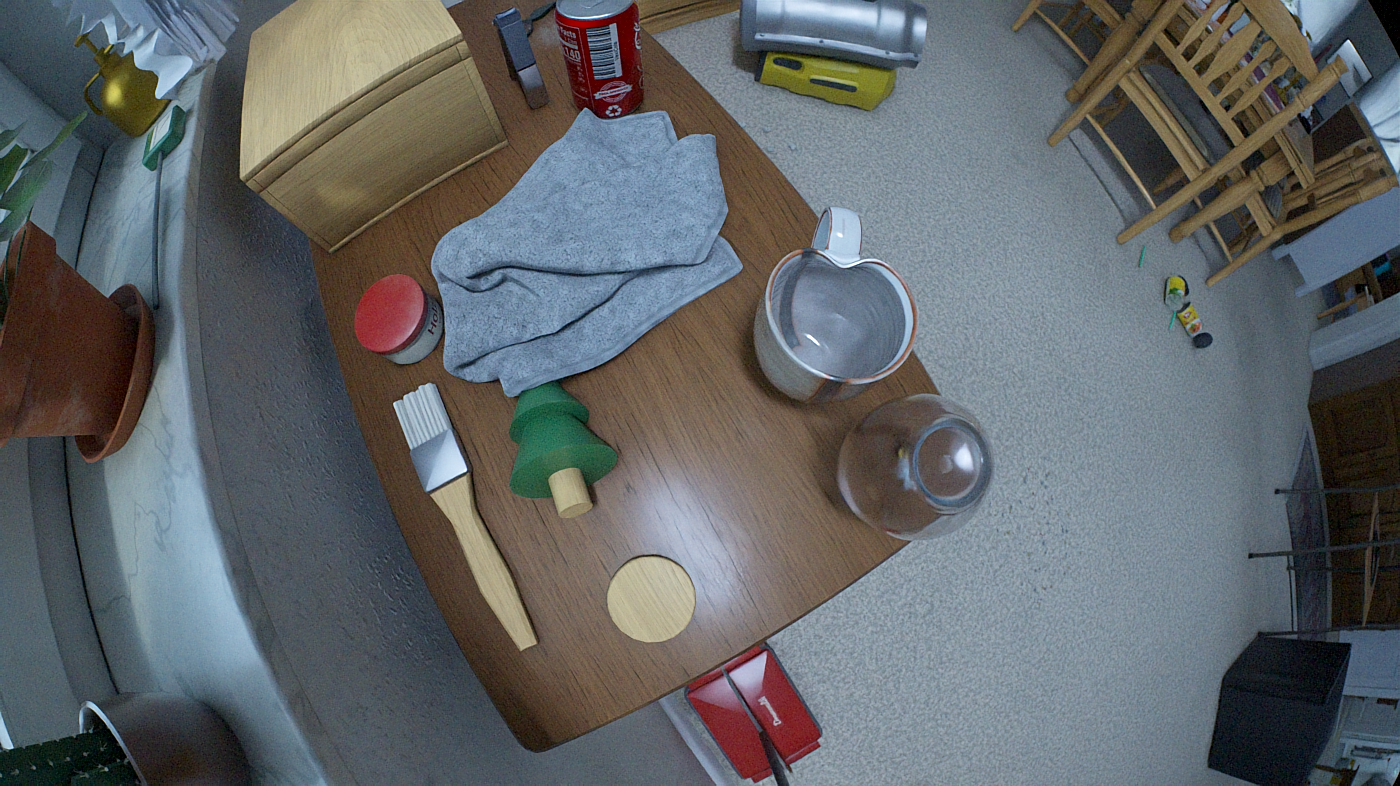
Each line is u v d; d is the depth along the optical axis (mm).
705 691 844
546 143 386
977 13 1337
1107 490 966
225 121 291
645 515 326
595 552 321
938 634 914
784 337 339
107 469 170
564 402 298
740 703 839
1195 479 963
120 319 162
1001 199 1128
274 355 295
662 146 378
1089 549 938
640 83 365
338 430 348
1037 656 891
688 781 652
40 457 143
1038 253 1095
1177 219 1157
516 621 301
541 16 423
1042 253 1096
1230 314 1082
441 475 318
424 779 213
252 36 282
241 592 165
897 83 1210
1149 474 971
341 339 352
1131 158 1205
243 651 155
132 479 170
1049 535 949
